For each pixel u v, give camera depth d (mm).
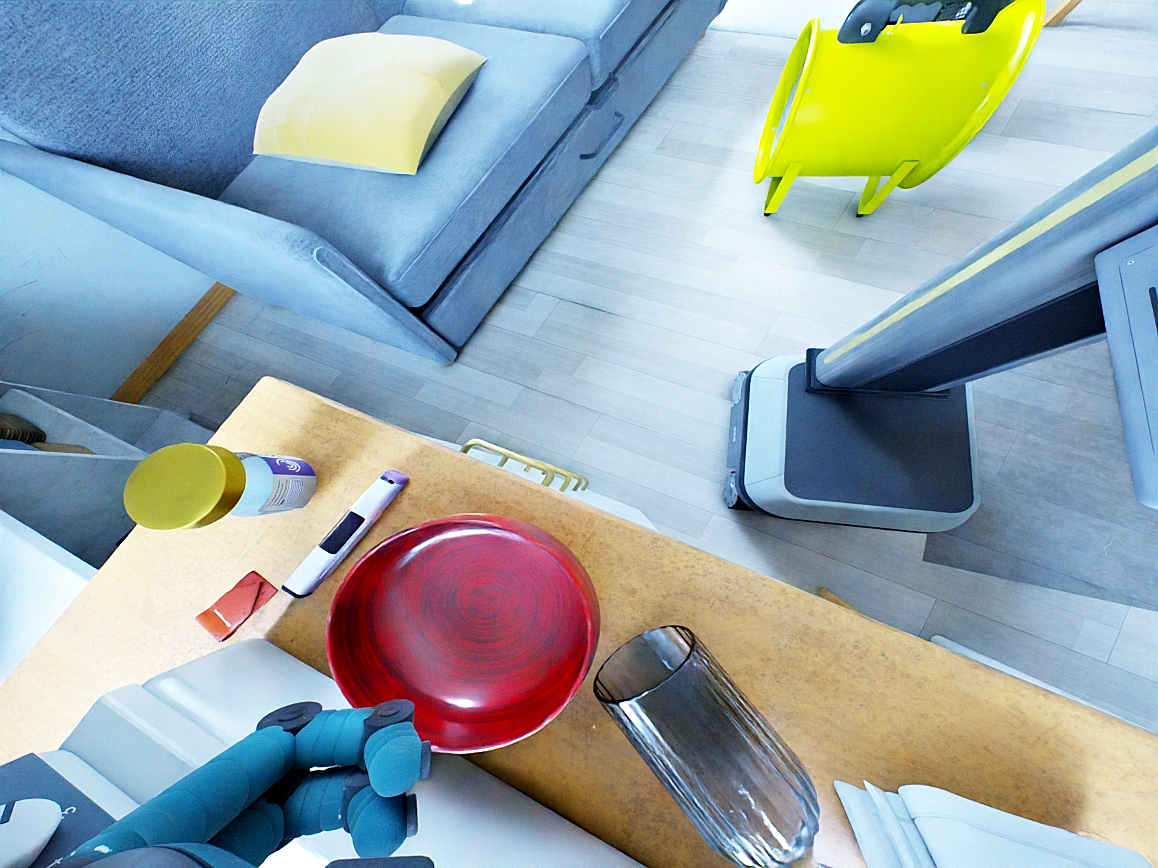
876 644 211
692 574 232
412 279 750
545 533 209
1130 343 277
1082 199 307
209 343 1257
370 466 276
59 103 646
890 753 199
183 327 1228
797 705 209
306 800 83
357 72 690
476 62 743
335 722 91
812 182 1128
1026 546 833
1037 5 696
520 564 232
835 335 1003
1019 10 728
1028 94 1112
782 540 896
